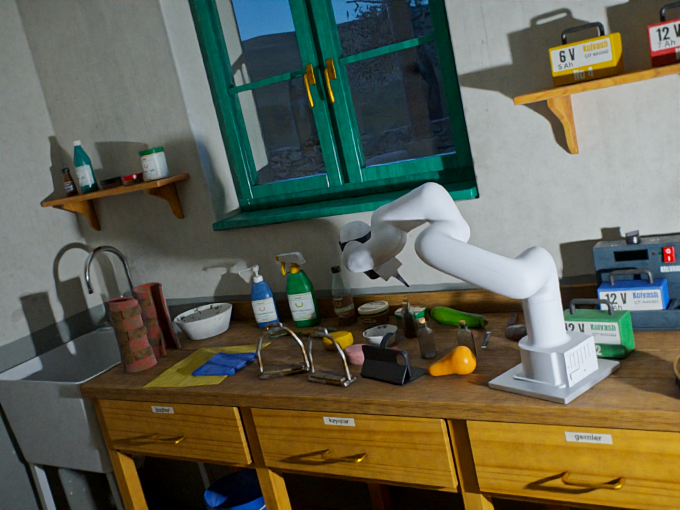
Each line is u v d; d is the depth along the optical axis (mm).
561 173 1939
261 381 1994
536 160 1963
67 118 2903
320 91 2388
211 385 2052
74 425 2453
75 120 2881
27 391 2533
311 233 2432
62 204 2856
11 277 2778
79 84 2810
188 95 2568
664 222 1840
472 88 1999
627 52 1771
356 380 1847
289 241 2490
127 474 2386
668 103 1757
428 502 2501
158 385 2151
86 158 2782
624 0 1742
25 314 2815
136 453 2316
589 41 1692
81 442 2467
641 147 1817
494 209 2067
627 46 1768
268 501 2044
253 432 1995
